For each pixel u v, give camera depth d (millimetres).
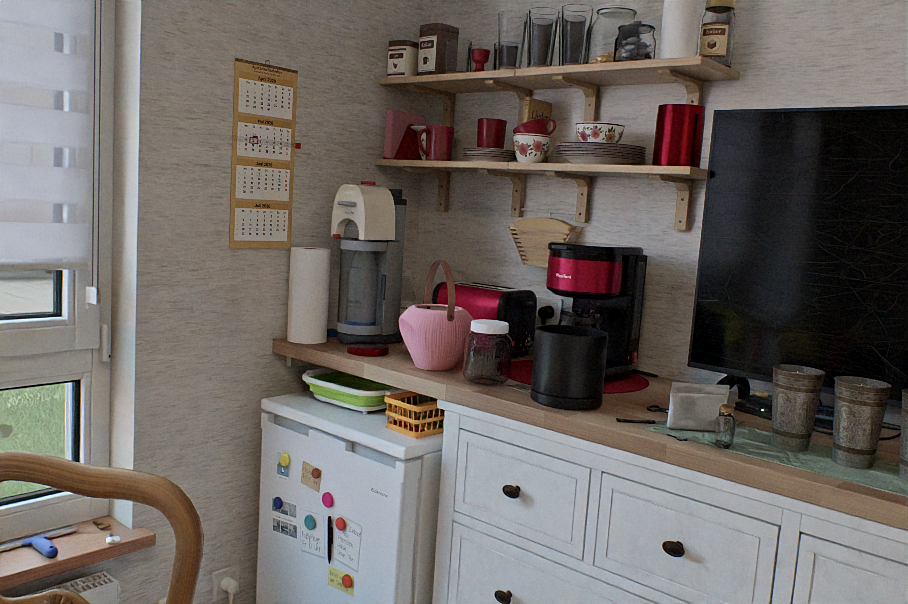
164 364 2000
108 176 1955
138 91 1864
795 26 1818
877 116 1582
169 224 1961
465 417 1797
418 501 1879
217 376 2120
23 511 1912
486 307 2115
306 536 2056
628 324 1973
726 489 1404
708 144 1964
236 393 2171
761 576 1376
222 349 2120
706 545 1438
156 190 1925
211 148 2019
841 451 1396
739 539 1398
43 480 1397
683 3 1832
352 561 1944
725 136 1783
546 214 2284
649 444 1493
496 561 1758
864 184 1604
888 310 1587
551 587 1666
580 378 1646
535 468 1677
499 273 2405
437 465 1897
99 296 1910
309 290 2178
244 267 2138
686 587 1470
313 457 2022
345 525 1949
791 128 1690
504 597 1712
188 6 1924
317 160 2272
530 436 1682
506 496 1731
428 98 2555
